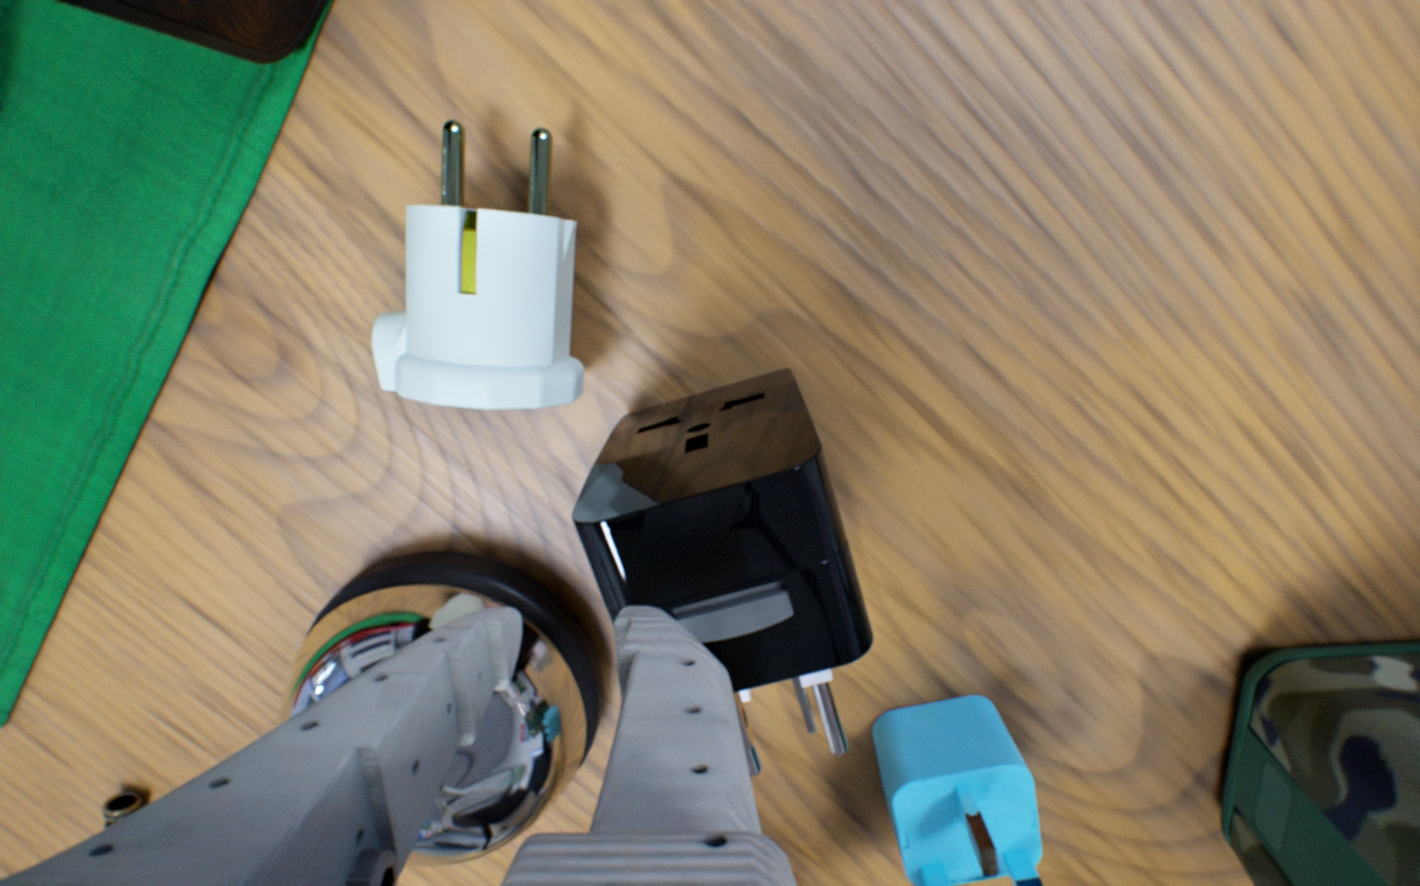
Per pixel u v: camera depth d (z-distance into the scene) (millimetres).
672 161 176
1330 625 210
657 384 192
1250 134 173
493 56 170
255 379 193
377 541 206
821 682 151
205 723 224
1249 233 179
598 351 190
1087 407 193
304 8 159
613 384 192
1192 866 236
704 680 86
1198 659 214
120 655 218
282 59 169
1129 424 194
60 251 182
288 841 62
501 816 180
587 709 205
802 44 169
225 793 67
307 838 65
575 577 208
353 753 74
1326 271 182
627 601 127
